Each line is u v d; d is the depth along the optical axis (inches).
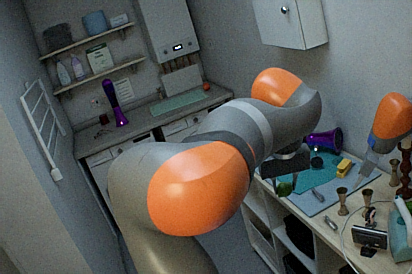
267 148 24.30
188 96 120.54
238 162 18.90
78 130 123.09
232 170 18.15
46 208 56.46
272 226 70.32
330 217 49.84
